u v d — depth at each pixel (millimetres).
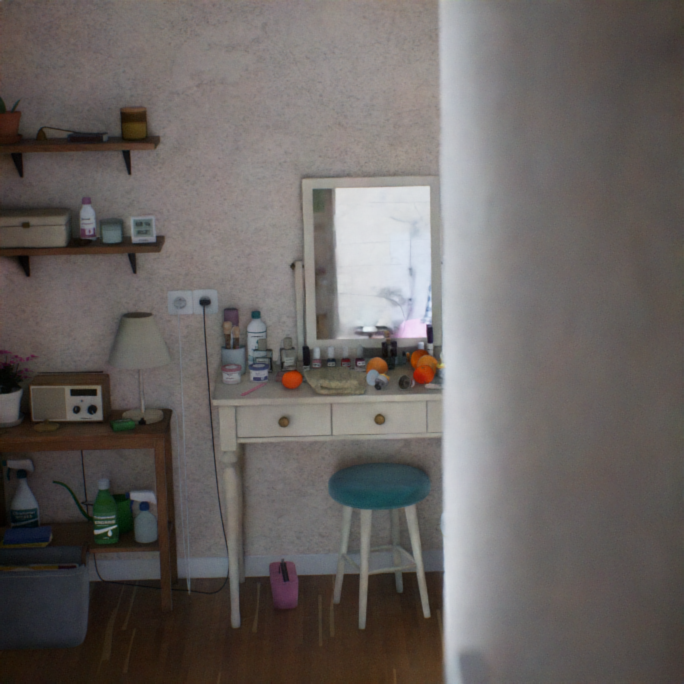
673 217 474
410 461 5548
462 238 1169
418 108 5271
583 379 645
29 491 5431
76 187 5304
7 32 5184
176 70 5225
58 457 5514
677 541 480
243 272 5382
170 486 5487
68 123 5255
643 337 523
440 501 5583
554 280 717
